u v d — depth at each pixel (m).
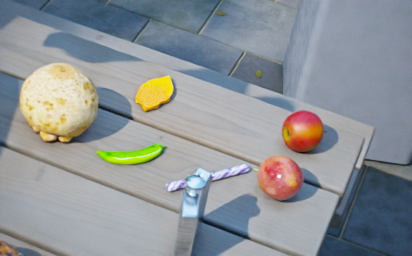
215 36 3.048
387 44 2.466
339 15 2.420
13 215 1.378
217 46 3.010
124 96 1.603
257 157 1.542
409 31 2.438
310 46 2.497
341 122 2.115
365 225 2.537
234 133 1.575
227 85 2.151
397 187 2.662
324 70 2.527
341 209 1.919
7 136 1.493
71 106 1.444
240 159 1.546
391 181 2.676
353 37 2.459
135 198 1.438
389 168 2.714
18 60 1.631
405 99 2.571
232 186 1.486
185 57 2.946
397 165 2.728
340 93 2.570
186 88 1.641
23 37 1.678
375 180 2.670
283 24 3.150
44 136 1.486
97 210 1.409
